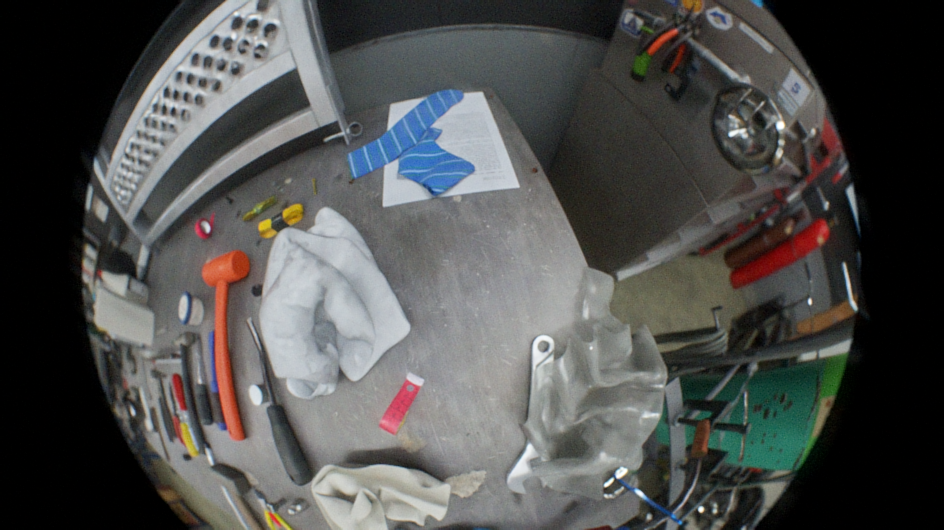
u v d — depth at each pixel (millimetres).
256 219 329
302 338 159
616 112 502
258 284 271
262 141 292
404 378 247
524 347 262
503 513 177
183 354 200
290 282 153
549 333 267
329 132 407
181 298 216
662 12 176
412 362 254
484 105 426
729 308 1121
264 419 206
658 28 200
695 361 437
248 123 417
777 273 731
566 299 282
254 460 170
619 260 692
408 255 303
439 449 216
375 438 217
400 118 411
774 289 766
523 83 620
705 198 326
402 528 162
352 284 228
